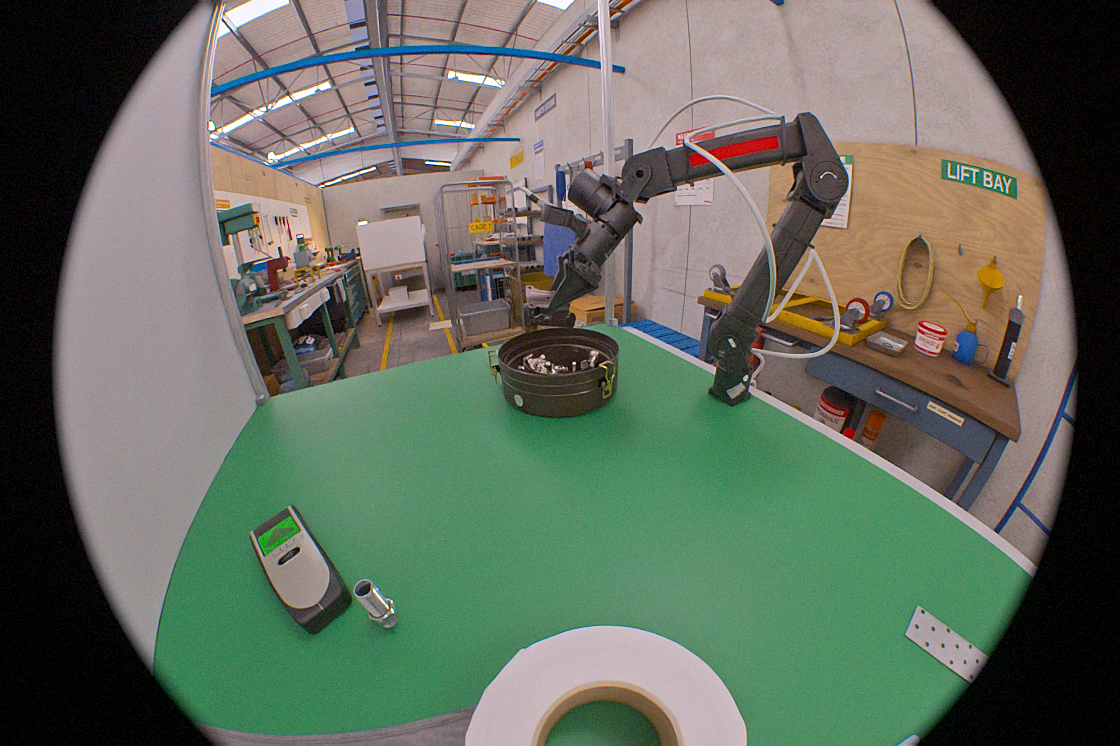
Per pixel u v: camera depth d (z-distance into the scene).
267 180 2.432
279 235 2.693
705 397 0.525
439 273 6.035
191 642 0.131
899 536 0.234
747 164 0.358
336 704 0.144
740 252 1.483
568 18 2.102
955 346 0.640
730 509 0.316
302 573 0.220
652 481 0.365
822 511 0.292
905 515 0.254
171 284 0.297
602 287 2.790
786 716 0.130
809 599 0.210
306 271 3.222
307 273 3.005
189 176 0.314
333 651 0.183
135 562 0.132
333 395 0.580
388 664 0.184
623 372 0.623
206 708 0.081
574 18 2.035
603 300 2.306
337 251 5.046
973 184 0.473
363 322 4.338
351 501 0.340
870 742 0.079
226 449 0.398
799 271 1.205
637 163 0.410
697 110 1.431
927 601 0.159
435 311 4.579
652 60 1.556
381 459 0.412
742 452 0.396
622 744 0.138
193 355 0.349
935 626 0.132
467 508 0.339
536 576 0.265
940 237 0.648
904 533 0.235
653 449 0.417
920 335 0.694
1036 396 0.384
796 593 0.218
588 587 0.254
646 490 0.353
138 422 0.205
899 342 0.746
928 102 0.502
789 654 0.173
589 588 0.253
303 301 1.762
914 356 0.676
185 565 0.204
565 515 0.328
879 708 0.101
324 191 4.554
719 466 0.378
